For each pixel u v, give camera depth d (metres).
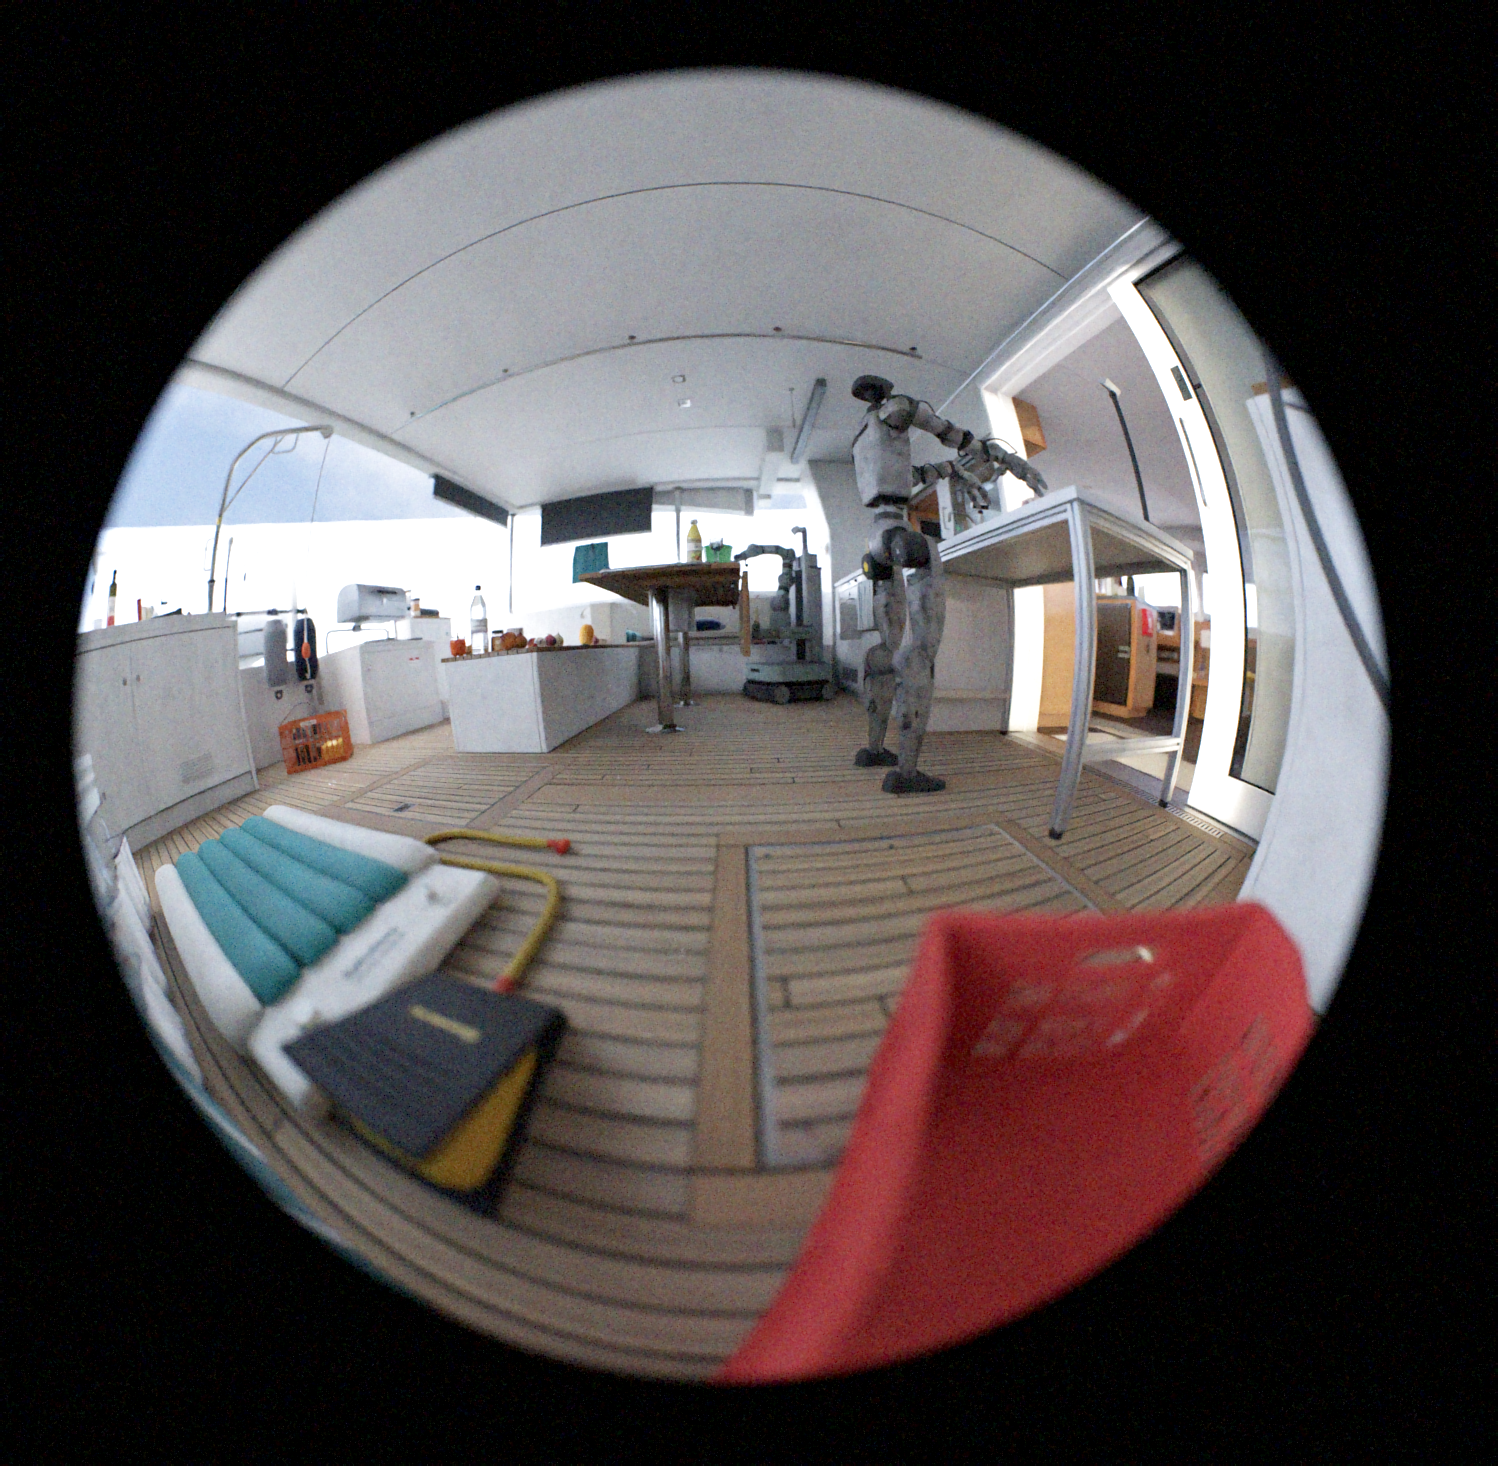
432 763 1.288
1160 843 0.468
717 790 1.050
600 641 2.494
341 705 1.560
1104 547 0.636
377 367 0.704
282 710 1.202
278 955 0.174
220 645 0.525
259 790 0.764
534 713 1.412
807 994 0.376
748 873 0.651
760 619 3.474
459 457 1.960
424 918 0.387
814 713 2.161
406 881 0.457
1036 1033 0.189
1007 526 0.712
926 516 2.873
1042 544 0.779
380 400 0.955
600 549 3.436
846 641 2.812
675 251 0.652
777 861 0.685
